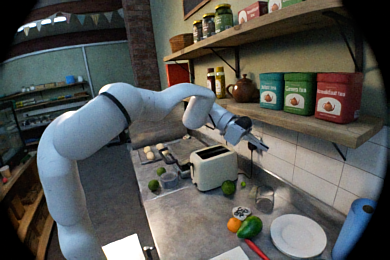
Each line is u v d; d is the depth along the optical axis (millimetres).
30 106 3669
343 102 384
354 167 514
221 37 684
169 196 956
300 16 392
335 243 515
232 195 911
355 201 463
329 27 498
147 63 2517
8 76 3467
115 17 3710
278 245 576
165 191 1002
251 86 733
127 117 341
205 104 525
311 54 585
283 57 698
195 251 630
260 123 902
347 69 485
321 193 649
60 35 3703
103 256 459
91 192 2550
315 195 677
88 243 400
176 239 690
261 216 753
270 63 768
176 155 1116
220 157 931
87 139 310
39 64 3730
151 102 437
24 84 3693
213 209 831
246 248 616
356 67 439
